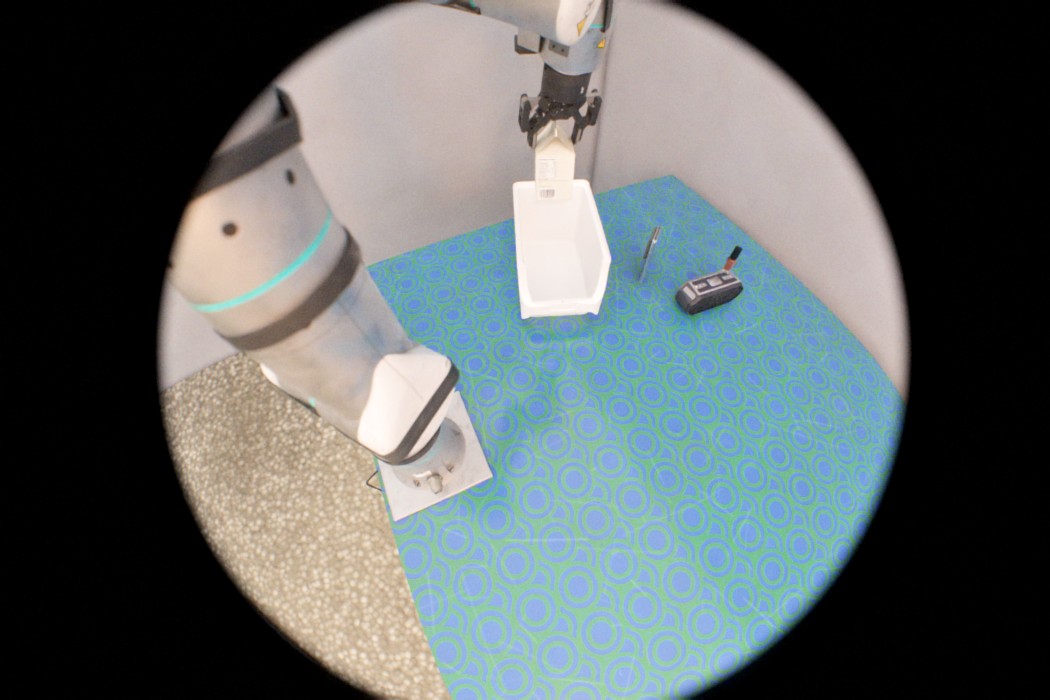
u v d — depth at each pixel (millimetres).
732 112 979
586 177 1876
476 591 552
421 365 299
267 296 157
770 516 605
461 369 793
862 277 816
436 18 983
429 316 880
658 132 1311
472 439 689
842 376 770
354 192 1364
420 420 324
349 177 1305
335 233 185
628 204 1142
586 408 737
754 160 991
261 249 141
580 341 833
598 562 576
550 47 393
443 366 333
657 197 1168
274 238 144
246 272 141
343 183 1311
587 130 1633
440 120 1296
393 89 1123
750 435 697
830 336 837
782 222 996
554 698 458
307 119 1058
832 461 656
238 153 107
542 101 494
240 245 132
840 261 865
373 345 241
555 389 762
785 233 1002
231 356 1667
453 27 1034
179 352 1450
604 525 610
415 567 571
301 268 164
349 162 1258
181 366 1515
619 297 910
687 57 1015
